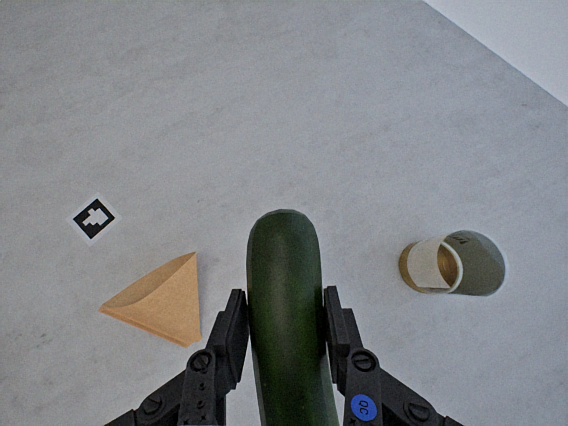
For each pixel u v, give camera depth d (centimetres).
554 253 32.3
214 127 36.6
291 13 41.6
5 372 29.1
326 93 38.0
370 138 36.2
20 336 30.0
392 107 37.4
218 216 33.5
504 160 35.4
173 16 41.4
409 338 30.0
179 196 34.1
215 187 34.4
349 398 8.6
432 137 36.2
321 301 13.8
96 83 38.3
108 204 33.8
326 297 13.1
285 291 12.8
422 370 29.2
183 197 34.1
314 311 13.0
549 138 36.2
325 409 11.8
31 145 35.9
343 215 33.5
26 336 30.0
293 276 12.9
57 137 36.2
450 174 34.9
